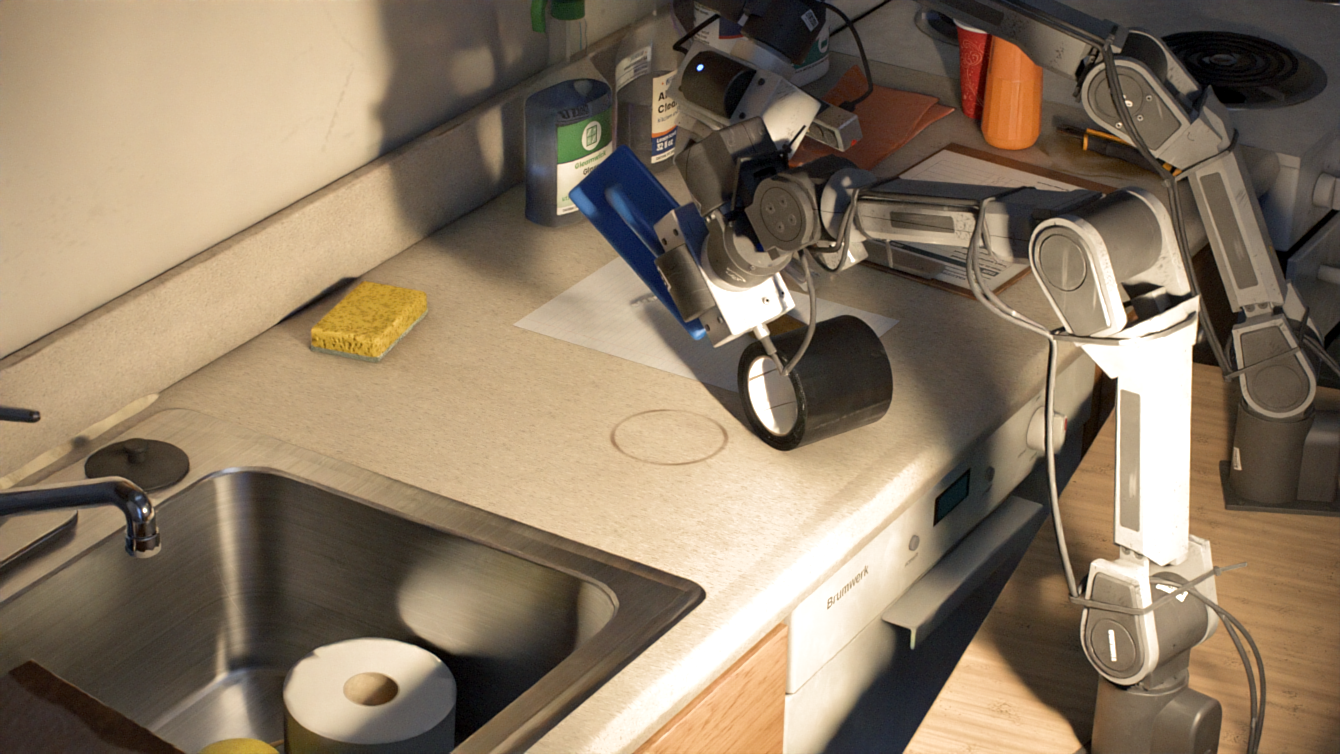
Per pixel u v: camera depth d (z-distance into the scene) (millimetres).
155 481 2373
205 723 2407
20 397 2373
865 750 2572
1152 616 1988
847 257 2287
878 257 2767
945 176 2960
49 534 2288
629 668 2141
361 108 2709
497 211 2887
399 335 2621
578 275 2753
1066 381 2741
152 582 2363
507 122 2895
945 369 2580
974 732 2129
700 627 2189
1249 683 2042
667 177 2966
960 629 2694
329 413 2500
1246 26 3374
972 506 2619
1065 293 1937
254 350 2607
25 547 2268
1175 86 2351
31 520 2305
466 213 2877
